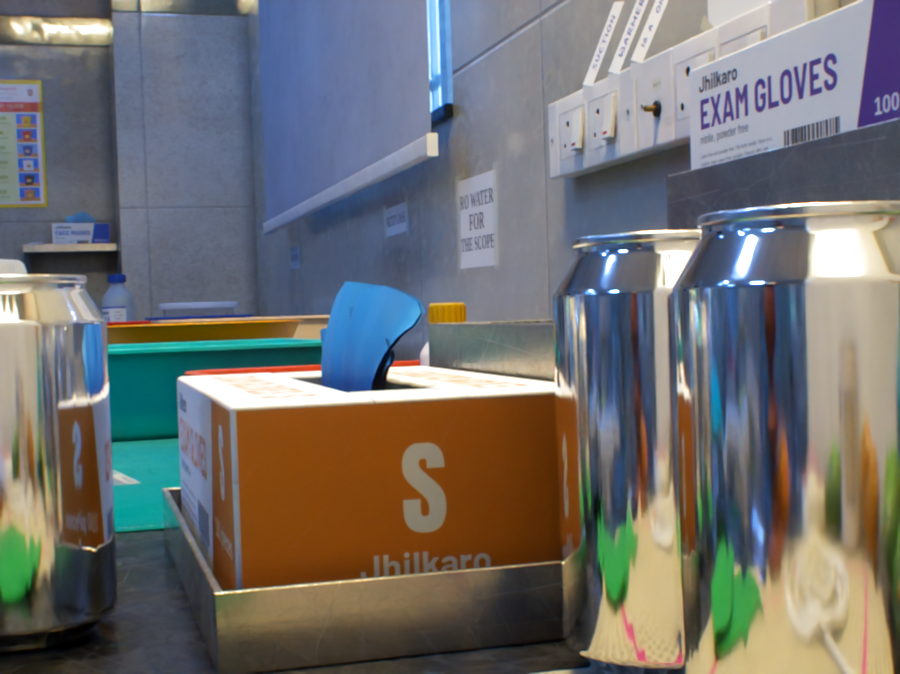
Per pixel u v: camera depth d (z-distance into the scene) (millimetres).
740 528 274
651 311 348
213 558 482
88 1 4418
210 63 4020
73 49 4402
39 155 4375
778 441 268
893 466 264
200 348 1165
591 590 361
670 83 1147
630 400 351
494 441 432
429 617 413
